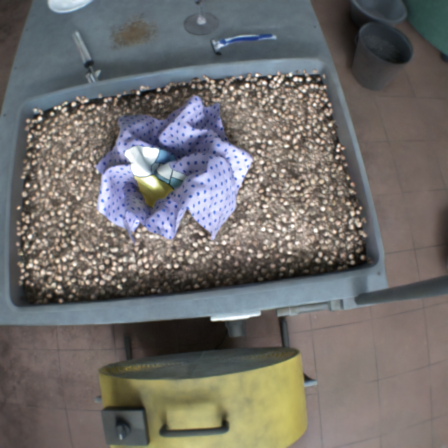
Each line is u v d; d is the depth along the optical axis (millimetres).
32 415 1173
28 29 682
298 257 525
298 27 663
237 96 593
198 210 445
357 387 1211
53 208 549
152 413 635
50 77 637
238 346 1261
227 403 637
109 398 709
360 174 529
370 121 1501
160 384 644
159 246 531
